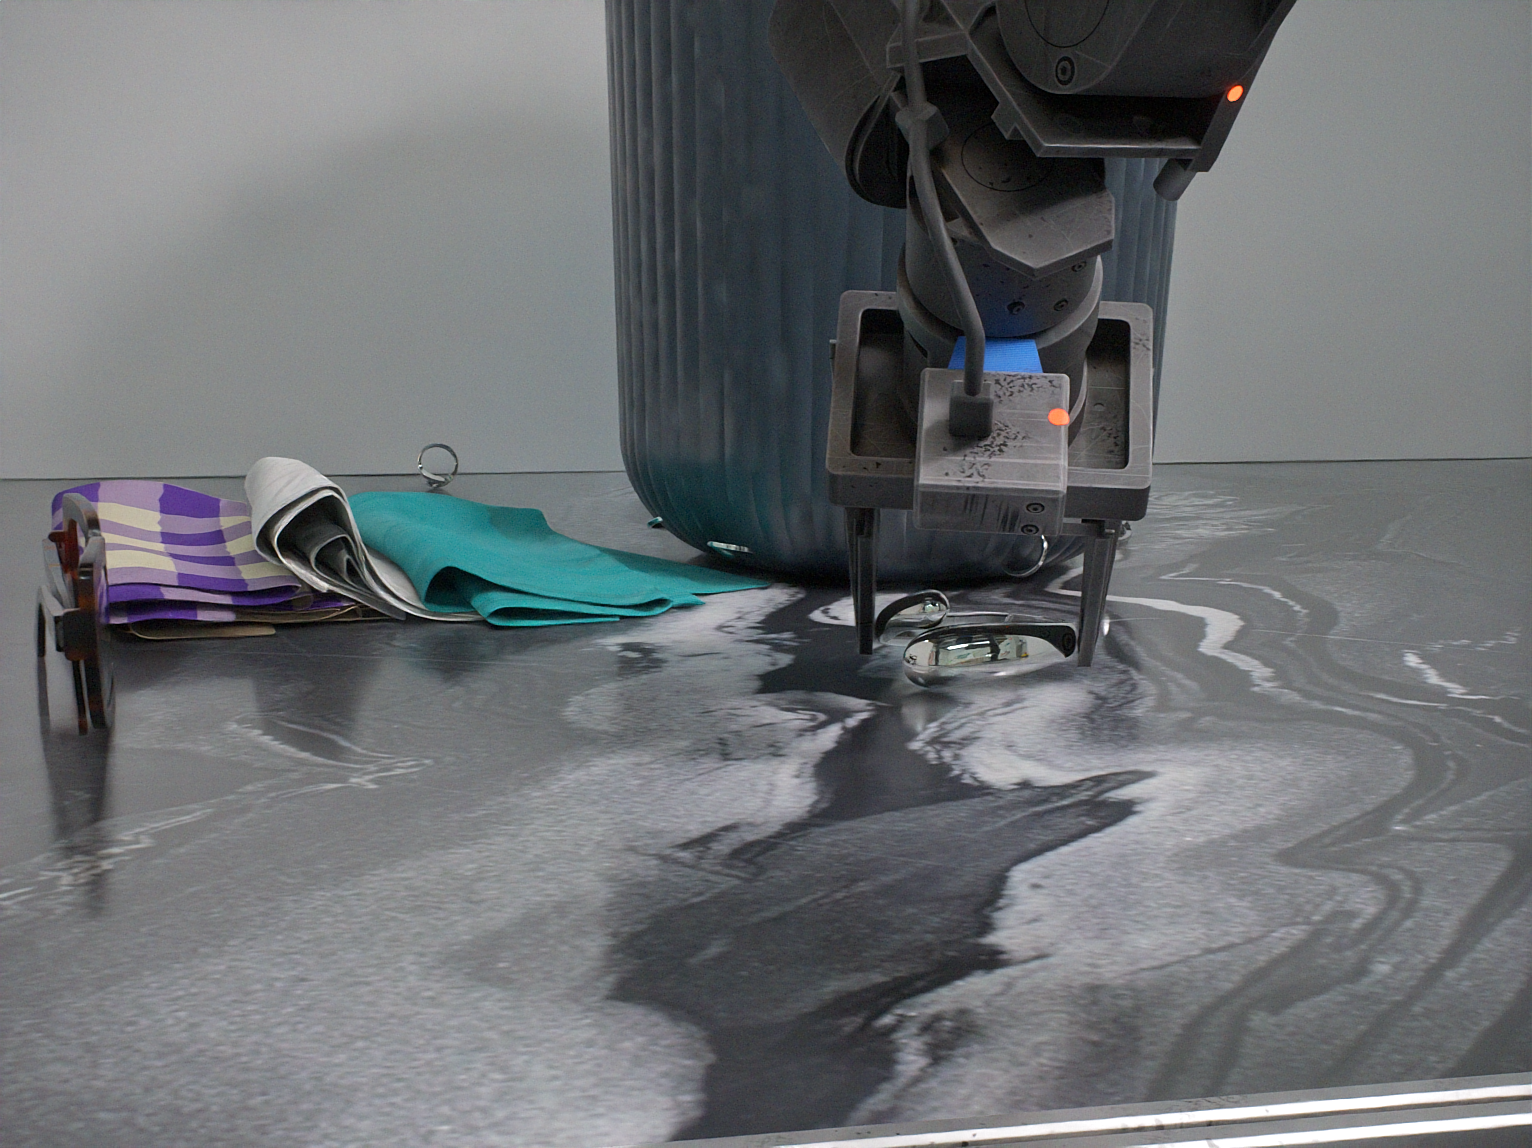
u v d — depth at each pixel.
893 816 0.690
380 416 1.319
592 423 1.348
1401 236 1.449
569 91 1.314
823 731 0.785
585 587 0.969
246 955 0.565
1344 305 1.447
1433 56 1.434
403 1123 0.473
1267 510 1.267
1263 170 1.420
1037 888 0.627
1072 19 0.672
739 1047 0.515
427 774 0.724
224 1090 0.487
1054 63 0.680
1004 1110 0.485
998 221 0.698
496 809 0.688
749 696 0.831
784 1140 0.417
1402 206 1.445
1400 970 0.572
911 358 0.773
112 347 1.278
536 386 1.337
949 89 0.724
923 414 0.712
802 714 0.807
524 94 1.308
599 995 0.544
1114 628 0.958
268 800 0.693
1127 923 0.601
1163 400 1.429
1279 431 1.451
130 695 0.814
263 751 0.746
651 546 1.120
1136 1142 0.419
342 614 0.941
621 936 0.583
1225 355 1.434
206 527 1.023
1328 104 1.423
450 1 1.290
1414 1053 0.520
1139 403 0.790
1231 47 0.677
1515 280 1.472
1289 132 1.420
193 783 0.709
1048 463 0.702
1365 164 1.435
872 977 0.559
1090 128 0.689
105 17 1.250
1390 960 0.579
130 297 1.276
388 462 1.324
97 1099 0.482
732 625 0.948
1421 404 1.471
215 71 1.267
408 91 1.293
